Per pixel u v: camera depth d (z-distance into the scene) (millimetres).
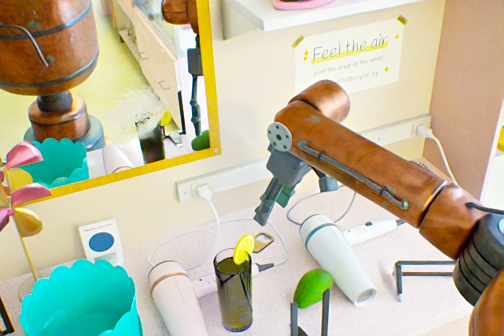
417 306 1070
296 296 1061
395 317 1051
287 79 1190
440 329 1100
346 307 1075
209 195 1195
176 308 1002
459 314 1069
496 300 593
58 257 1193
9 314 1094
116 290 1050
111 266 1025
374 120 1346
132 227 1228
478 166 1286
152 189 1198
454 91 1296
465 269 692
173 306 1006
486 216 687
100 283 1053
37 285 985
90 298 1068
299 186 1360
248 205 1327
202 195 1192
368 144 801
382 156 784
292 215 1303
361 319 1050
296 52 1164
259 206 1060
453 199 725
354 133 817
